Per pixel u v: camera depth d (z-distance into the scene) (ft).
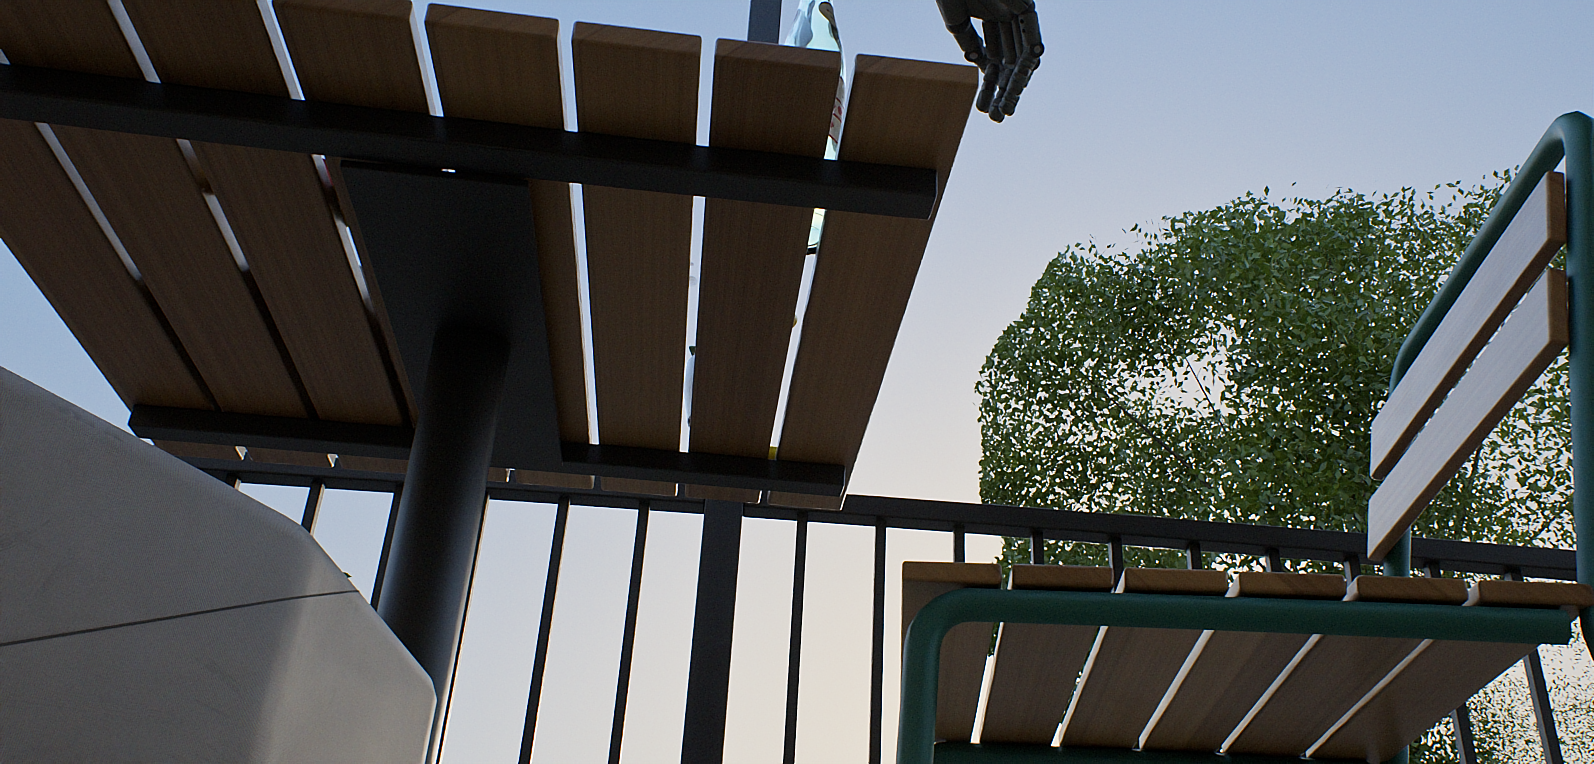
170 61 2.896
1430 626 2.746
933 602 2.817
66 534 0.819
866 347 3.782
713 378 3.982
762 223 3.287
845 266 3.432
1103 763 3.877
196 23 2.791
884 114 2.916
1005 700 3.566
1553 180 3.229
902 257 3.385
